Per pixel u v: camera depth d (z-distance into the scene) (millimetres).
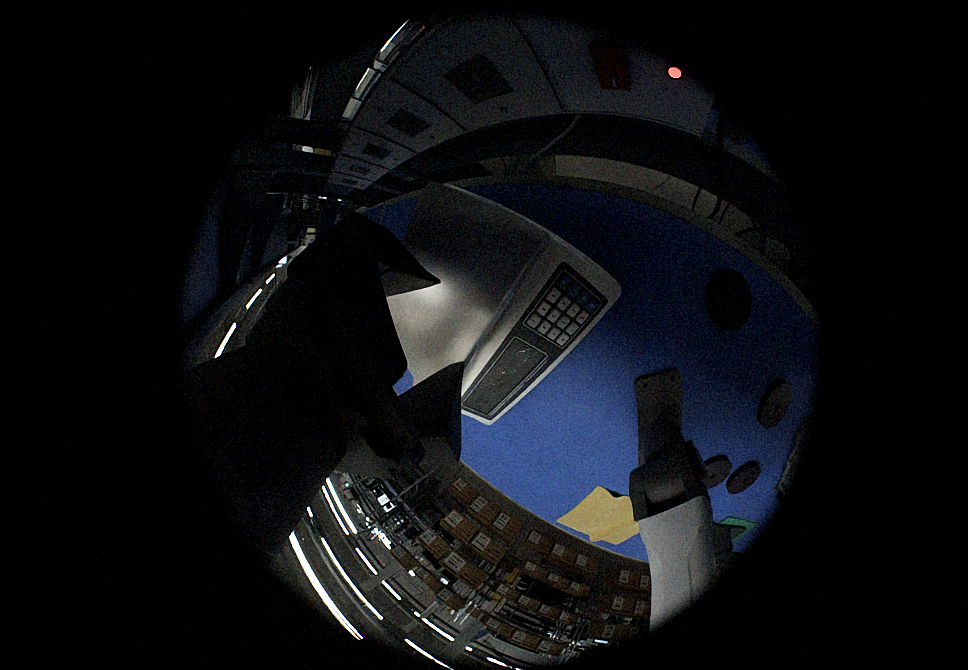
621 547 221
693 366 156
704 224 111
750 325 92
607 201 182
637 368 205
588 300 175
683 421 166
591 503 265
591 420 253
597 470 254
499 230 153
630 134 102
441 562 912
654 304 180
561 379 272
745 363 100
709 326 136
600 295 170
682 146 68
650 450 148
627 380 215
